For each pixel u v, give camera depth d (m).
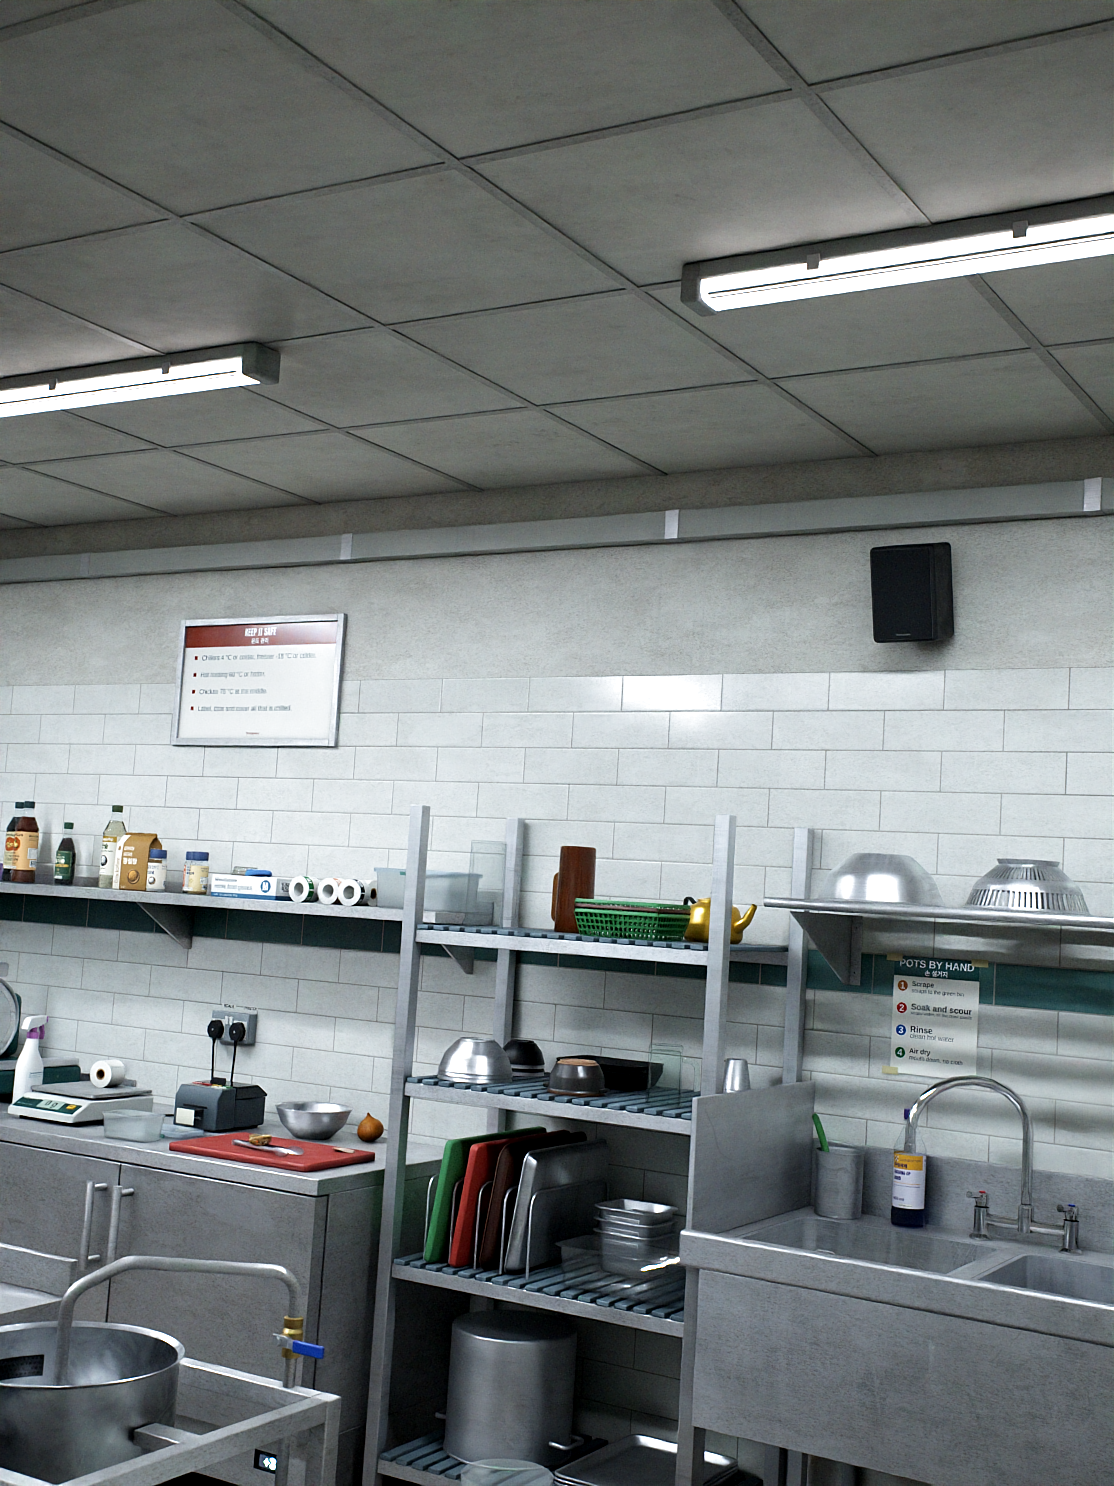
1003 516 4.095
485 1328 4.241
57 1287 2.862
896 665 4.243
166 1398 2.346
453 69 2.447
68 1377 2.532
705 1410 3.544
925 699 4.195
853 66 2.369
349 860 5.058
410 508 5.084
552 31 2.324
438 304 3.418
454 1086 4.187
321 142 2.713
